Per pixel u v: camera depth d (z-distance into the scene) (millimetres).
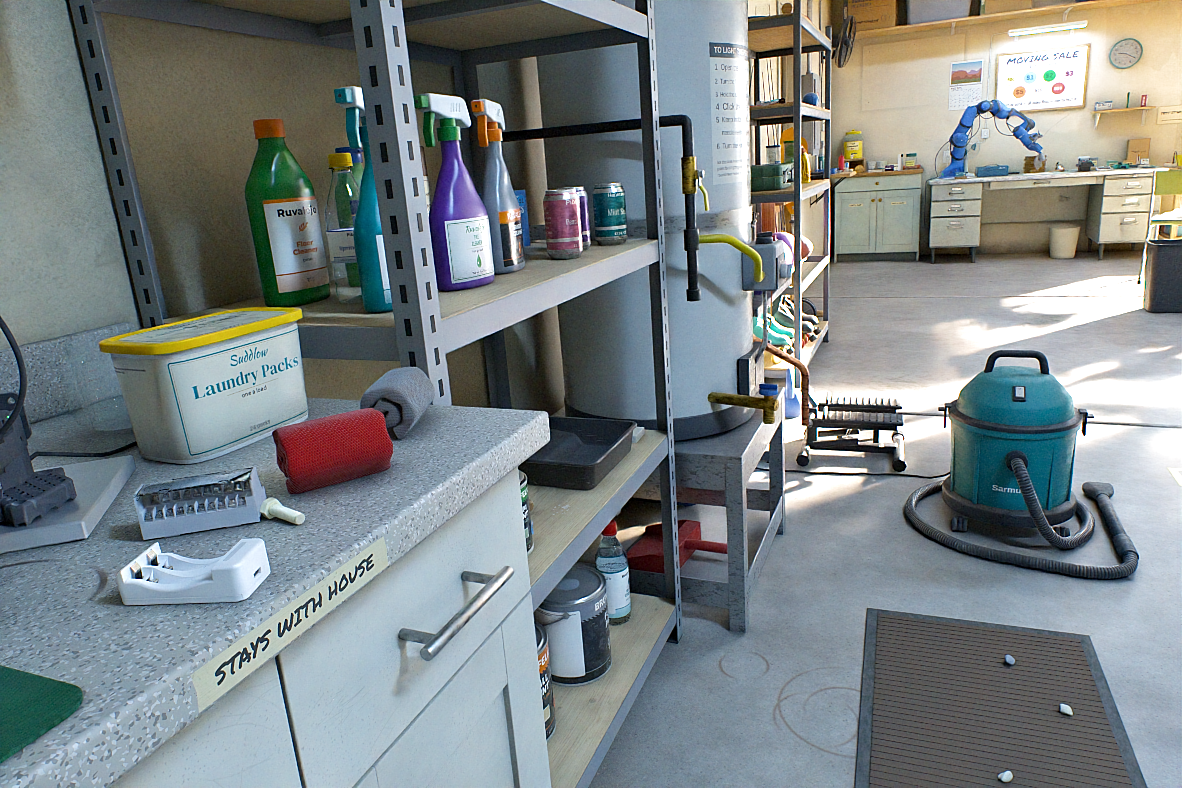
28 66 921
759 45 4160
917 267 7258
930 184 7176
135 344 706
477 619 778
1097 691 1620
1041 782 1405
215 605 484
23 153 920
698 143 1750
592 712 1534
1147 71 6919
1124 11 6867
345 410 880
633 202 1770
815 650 1834
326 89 1372
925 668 1730
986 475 2255
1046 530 2125
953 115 7586
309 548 550
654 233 1676
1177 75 6847
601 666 1629
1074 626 1849
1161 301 4791
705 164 1769
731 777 1479
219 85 1167
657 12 1660
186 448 735
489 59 1710
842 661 1788
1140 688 1630
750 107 3494
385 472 683
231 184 1195
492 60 1708
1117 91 7041
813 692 1693
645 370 1874
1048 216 7449
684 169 1653
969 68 7424
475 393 1870
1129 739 1497
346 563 539
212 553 554
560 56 1765
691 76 1708
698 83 1718
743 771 1491
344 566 537
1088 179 6710
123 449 794
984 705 1605
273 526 591
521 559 860
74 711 391
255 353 782
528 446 783
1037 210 7471
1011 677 1680
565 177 1848
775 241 1935
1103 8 6918
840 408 3037
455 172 1112
